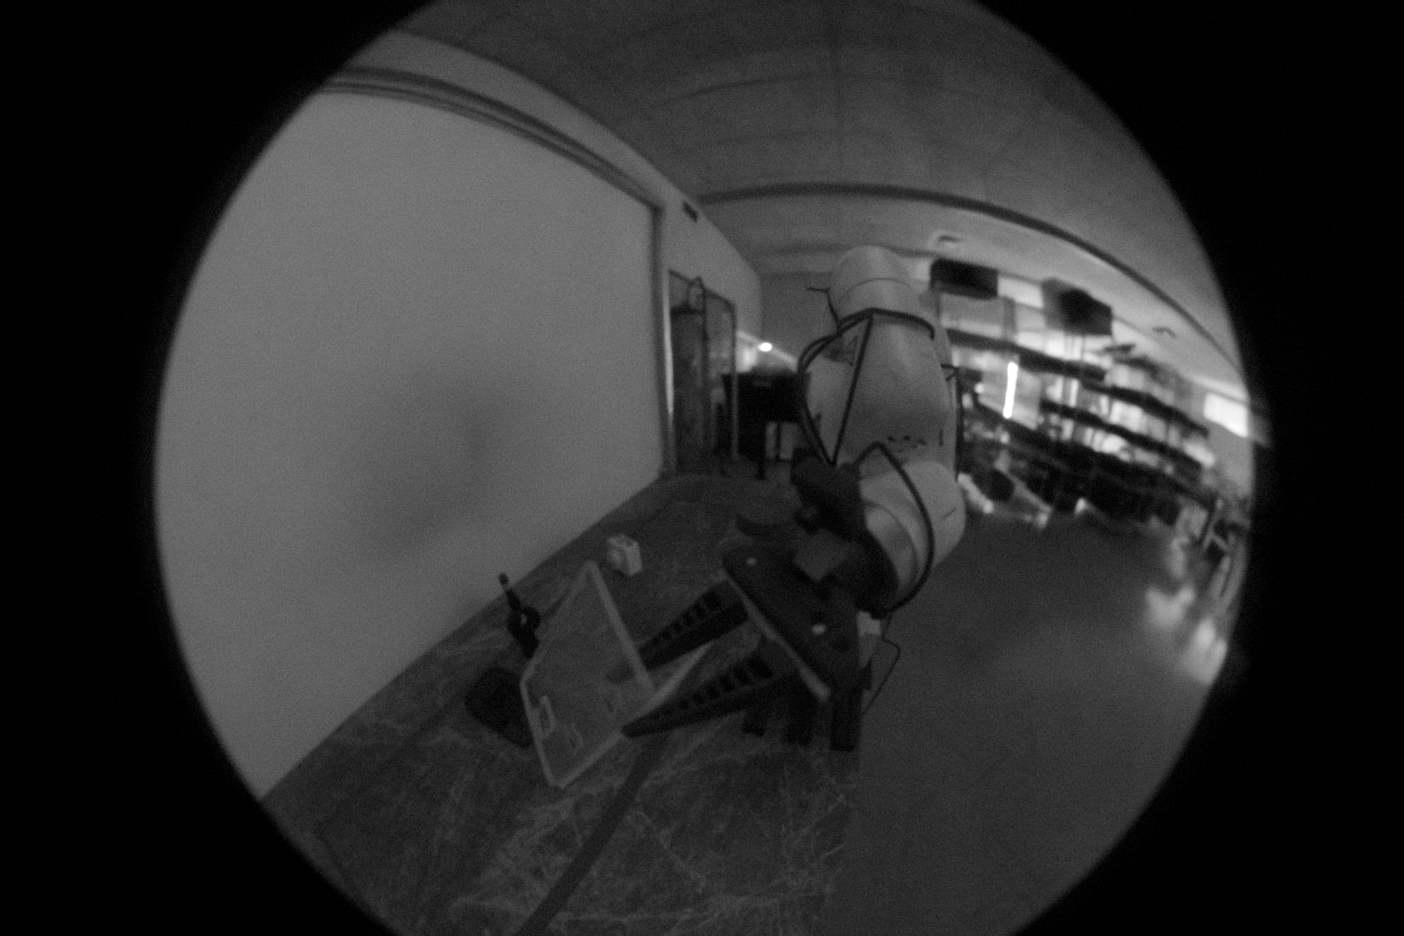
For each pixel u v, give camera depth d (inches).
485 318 18.50
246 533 4.22
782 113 43.95
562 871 5.56
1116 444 130.15
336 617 9.46
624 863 6.52
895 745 29.36
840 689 4.85
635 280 35.24
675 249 94.52
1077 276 64.35
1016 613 44.94
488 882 3.74
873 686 39.66
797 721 12.54
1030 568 56.53
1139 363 43.05
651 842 7.65
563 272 24.48
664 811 9.17
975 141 30.16
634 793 9.94
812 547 6.73
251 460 4.64
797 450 58.93
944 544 6.61
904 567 6.13
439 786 7.46
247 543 4.23
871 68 21.14
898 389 7.45
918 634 47.68
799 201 94.75
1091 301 39.29
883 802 22.08
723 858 6.97
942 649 43.03
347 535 10.90
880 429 8.35
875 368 8.00
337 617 9.53
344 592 10.32
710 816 8.96
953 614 50.16
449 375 16.88
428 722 10.76
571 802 9.02
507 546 23.51
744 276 178.14
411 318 13.10
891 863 13.83
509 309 20.30
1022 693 28.40
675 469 49.94
